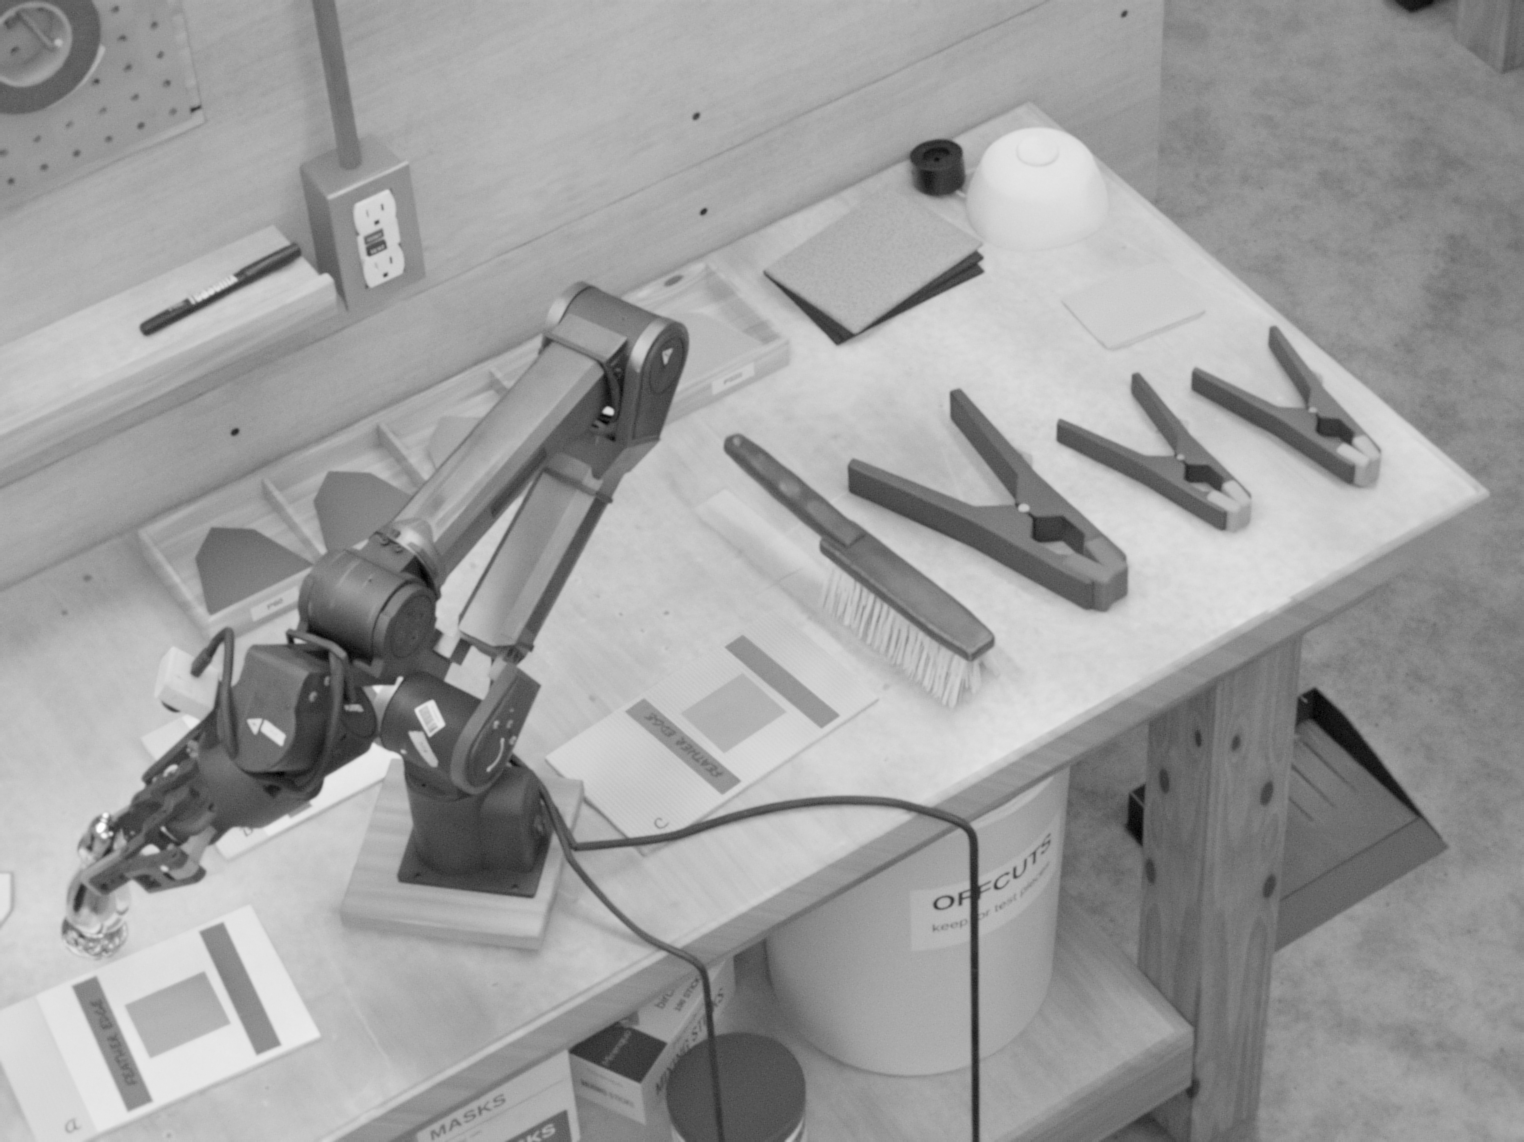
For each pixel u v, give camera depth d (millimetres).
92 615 2661
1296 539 2653
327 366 2751
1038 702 2551
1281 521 2667
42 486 2655
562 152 2759
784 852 2466
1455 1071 3320
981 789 2515
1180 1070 3159
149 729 2577
